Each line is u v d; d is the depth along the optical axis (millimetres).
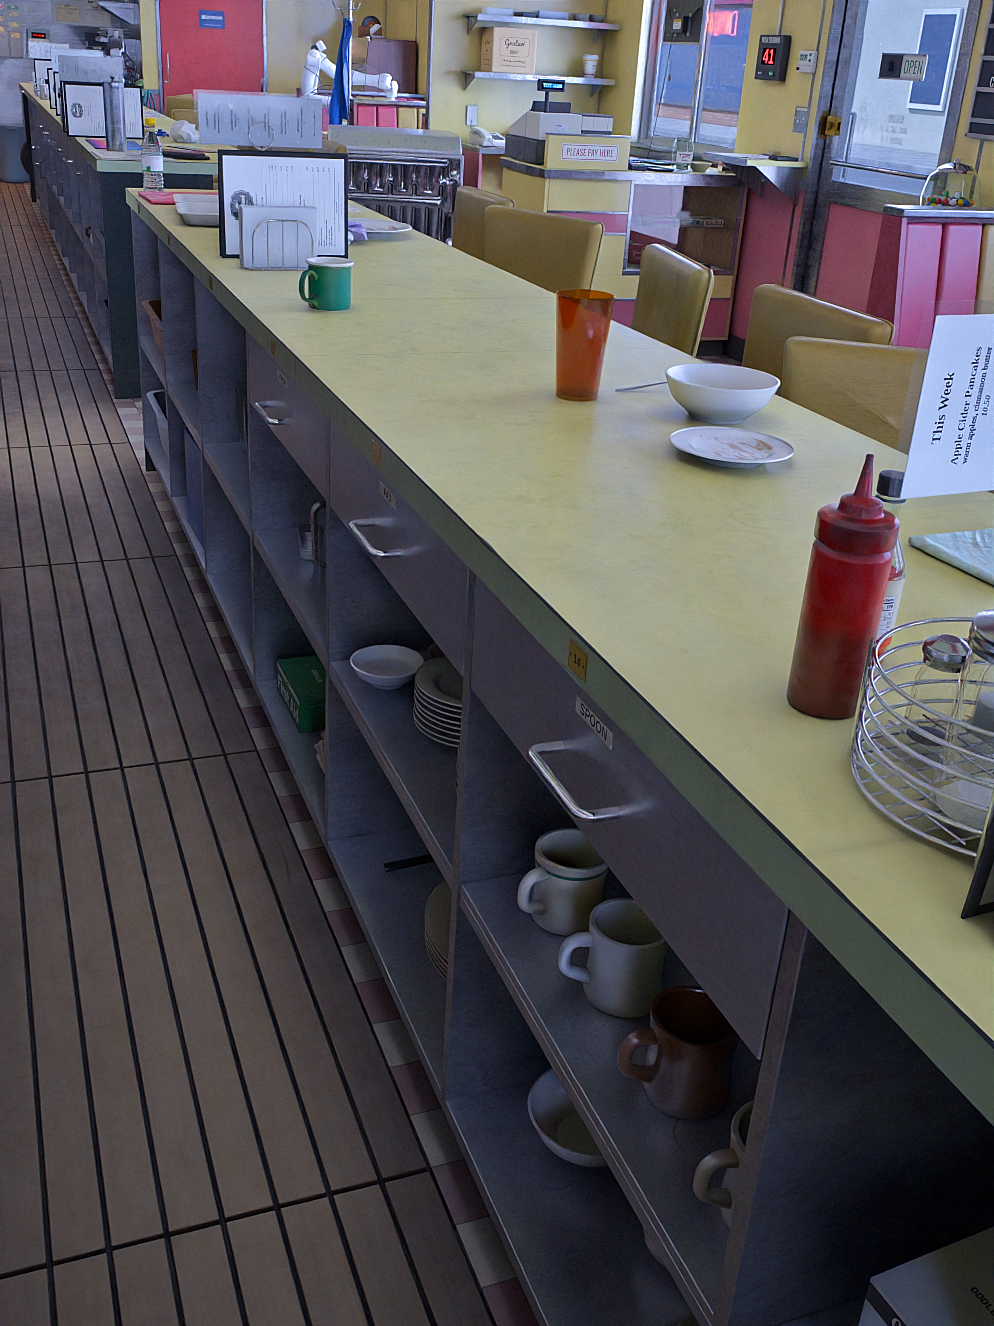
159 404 4305
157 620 3353
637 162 6293
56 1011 2000
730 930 946
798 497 1521
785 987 882
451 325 2352
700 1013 1273
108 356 5488
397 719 1937
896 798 897
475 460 1581
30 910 2225
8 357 5896
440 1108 1863
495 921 1499
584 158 6108
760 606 1204
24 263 8237
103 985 2061
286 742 2557
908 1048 947
